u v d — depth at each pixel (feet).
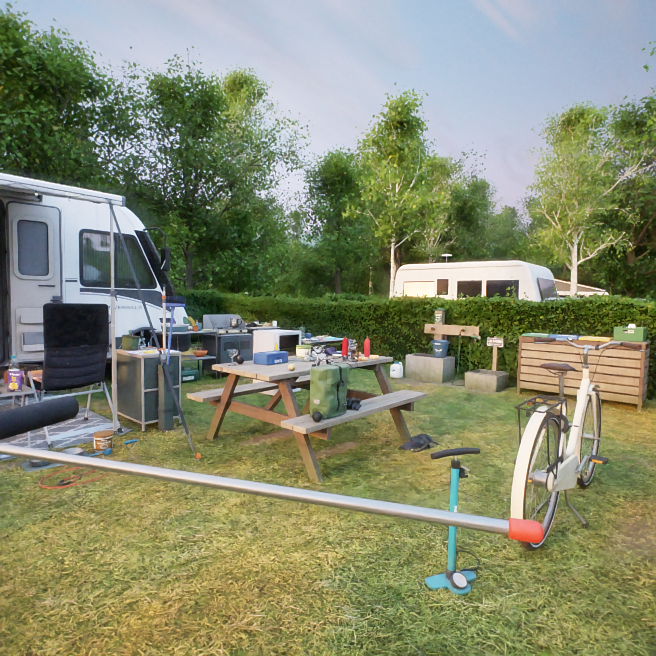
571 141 50.828
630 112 87.550
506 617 5.841
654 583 6.630
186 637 5.381
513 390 21.141
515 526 0.780
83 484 9.687
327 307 31.478
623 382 17.732
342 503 0.873
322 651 5.210
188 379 21.454
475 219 116.693
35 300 17.893
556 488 7.423
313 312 31.705
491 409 17.203
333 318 30.967
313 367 10.198
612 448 12.647
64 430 13.484
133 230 21.101
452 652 5.159
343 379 10.434
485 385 21.091
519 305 22.482
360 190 77.971
